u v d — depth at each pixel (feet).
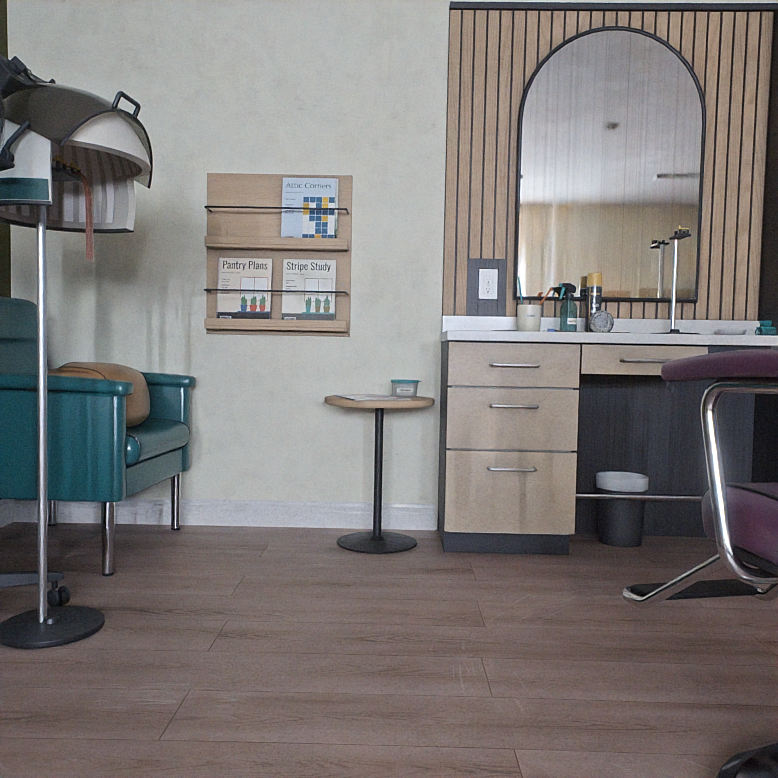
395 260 9.586
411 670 5.396
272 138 9.532
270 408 9.700
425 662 5.539
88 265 9.642
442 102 9.481
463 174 9.437
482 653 5.728
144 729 4.503
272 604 6.742
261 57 9.485
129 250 9.626
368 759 4.212
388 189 9.543
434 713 4.760
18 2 9.493
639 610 6.784
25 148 5.206
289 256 9.556
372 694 5.006
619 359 8.290
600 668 5.504
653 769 4.179
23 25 9.506
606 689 5.160
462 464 8.370
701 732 4.605
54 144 6.226
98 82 9.528
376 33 9.451
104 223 6.455
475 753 4.298
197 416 9.718
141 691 4.998
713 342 8.215
